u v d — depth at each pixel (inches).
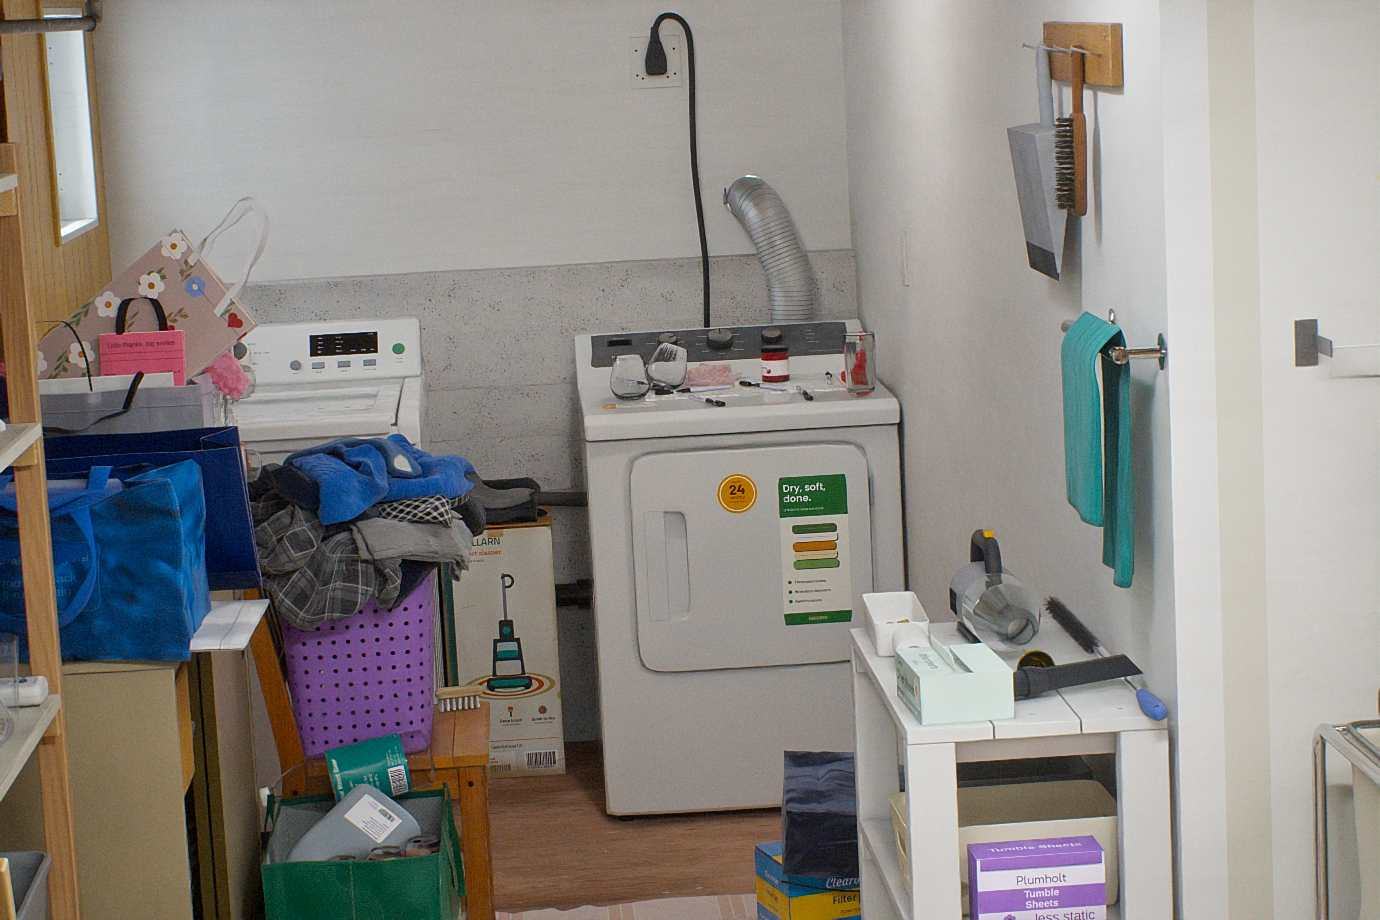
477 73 288.66
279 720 218.15
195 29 286.58
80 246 269.90
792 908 207.02
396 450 219.47
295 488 213.21
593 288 289.00
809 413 258.91
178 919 173.46
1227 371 152.56
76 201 279.82
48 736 164.20
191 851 200.92
